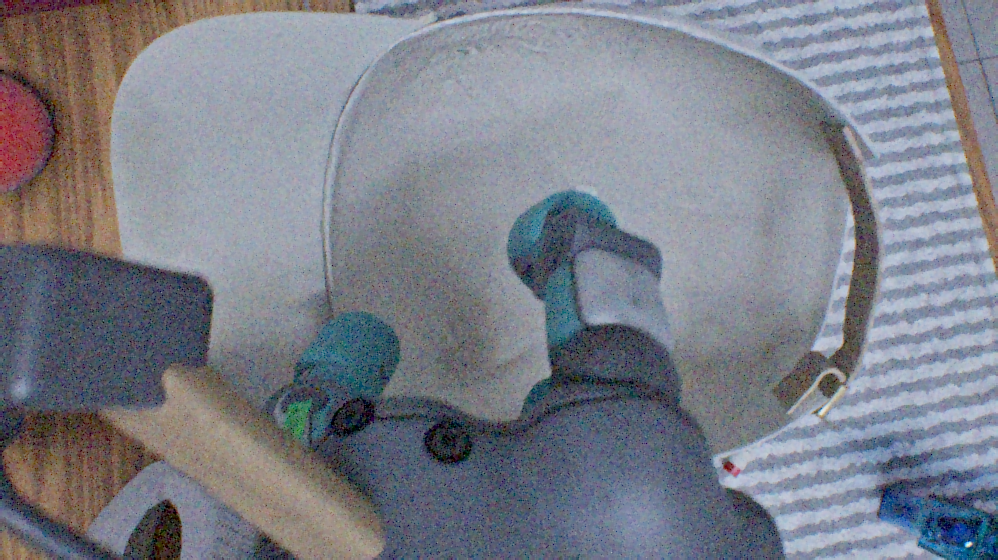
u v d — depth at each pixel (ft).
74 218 1.186
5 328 0.222
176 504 0.836
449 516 0.337
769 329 0.945
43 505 1.130
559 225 0.528
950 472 1.085
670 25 0.653
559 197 0.586
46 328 0.225
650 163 1.067
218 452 0.286
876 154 0.681
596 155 1.085
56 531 0.212
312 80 0.712
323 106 0.727
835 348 1.112
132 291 0.255
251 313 0.815
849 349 0.788
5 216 1.190
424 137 1.004
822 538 1.078
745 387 0.933
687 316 1.074
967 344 1.107
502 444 0.379
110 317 0.246
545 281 0.512
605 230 0.502
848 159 0.715
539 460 0.366
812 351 0.821
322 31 0.684
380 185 0.951
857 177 0.713
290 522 0.311
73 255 0.235
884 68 1.165
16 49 1.227
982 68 4.207
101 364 0.243
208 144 0.745
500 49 0.899
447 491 0.345
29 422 1.147
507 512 0.345
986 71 4.198
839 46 1.172
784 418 0.797
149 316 0.262
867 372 1.107
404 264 1.027
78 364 0.235
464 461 0.360
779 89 0.838
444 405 0.392
